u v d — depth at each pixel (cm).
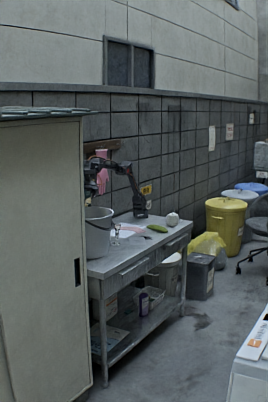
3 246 155.2
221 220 438.1
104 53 365.4
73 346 202.5
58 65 319.0
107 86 287.6
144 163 348.7
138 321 283.1
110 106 296.8
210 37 582.2
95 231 225.0
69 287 194.5
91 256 229.5
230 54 665.8
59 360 193.6
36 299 175.1
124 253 239.0
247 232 494.0
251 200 479.7
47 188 173.2
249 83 778.0
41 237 173.7
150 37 434.7
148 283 353.6
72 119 180.3
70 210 188.4
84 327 209.1
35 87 227.9
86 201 225.9
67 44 323.7
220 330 299.1
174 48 486.6
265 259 441.8
